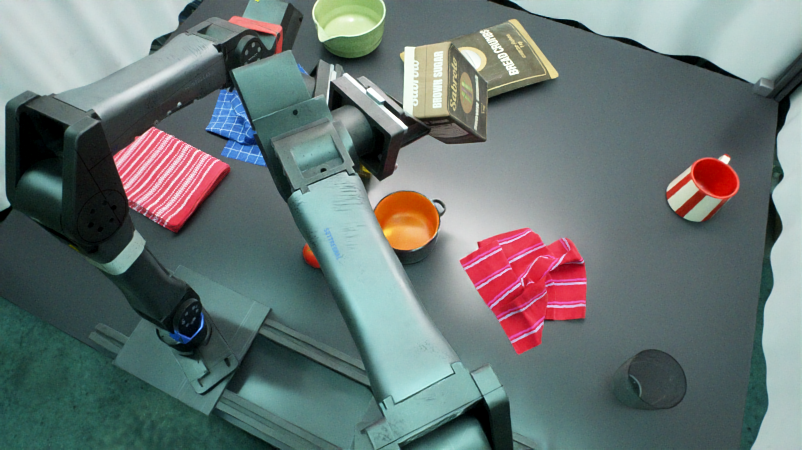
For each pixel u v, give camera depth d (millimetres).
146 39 1085
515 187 932
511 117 1009
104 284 841
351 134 480
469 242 880
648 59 1088
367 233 343
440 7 1161
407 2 1169
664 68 1075
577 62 1082
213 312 782
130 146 957
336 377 772
